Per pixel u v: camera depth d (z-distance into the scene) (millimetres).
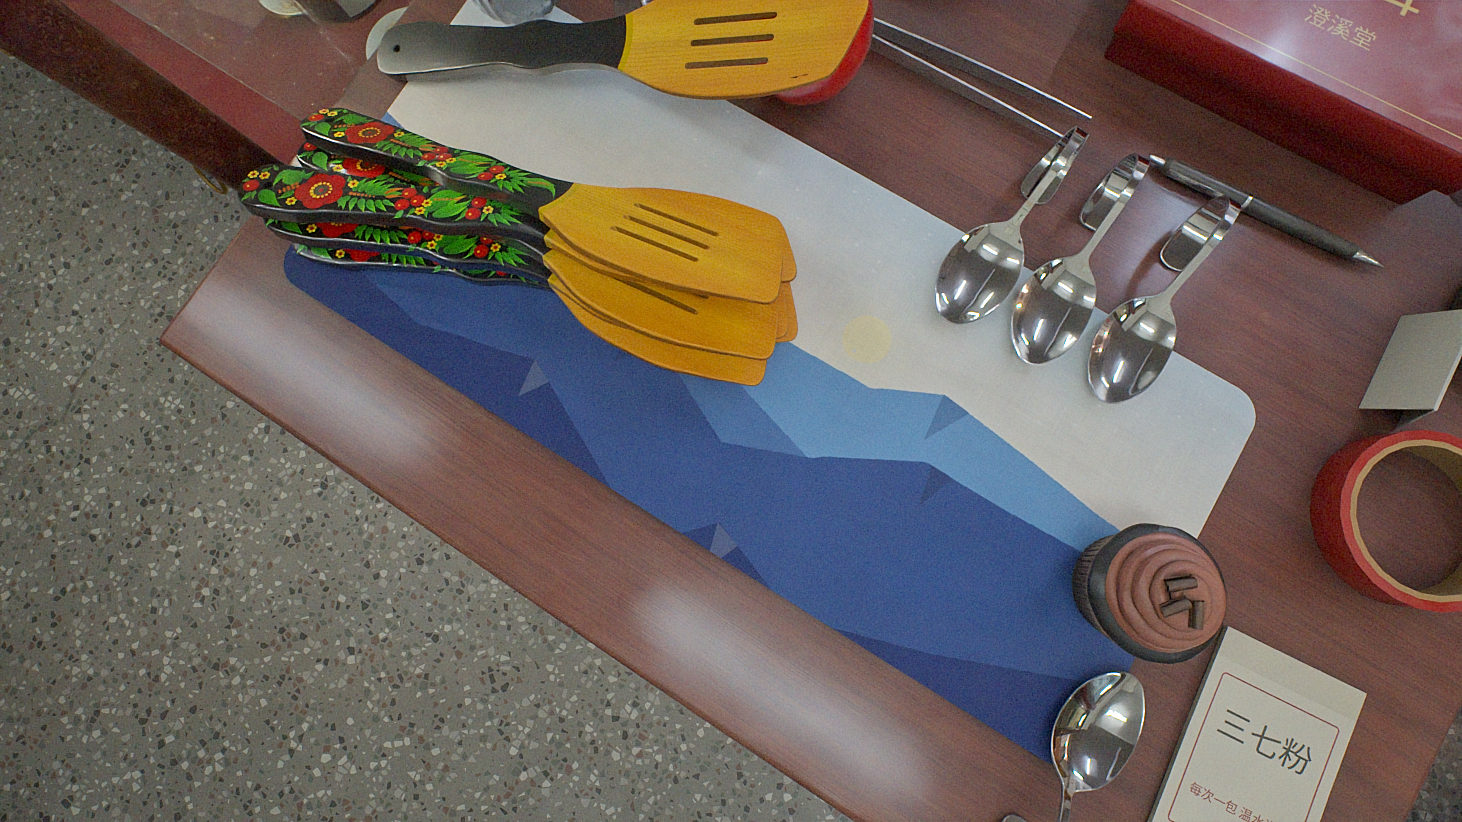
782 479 379
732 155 406
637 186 405
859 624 367
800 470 379
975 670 362
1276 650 359
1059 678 360
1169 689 361
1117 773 344
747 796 1070
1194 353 386
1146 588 313
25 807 1095
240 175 401
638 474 381
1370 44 357
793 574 371
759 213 369
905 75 415
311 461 1164
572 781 1080
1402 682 358
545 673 1104
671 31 354
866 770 359
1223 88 388
